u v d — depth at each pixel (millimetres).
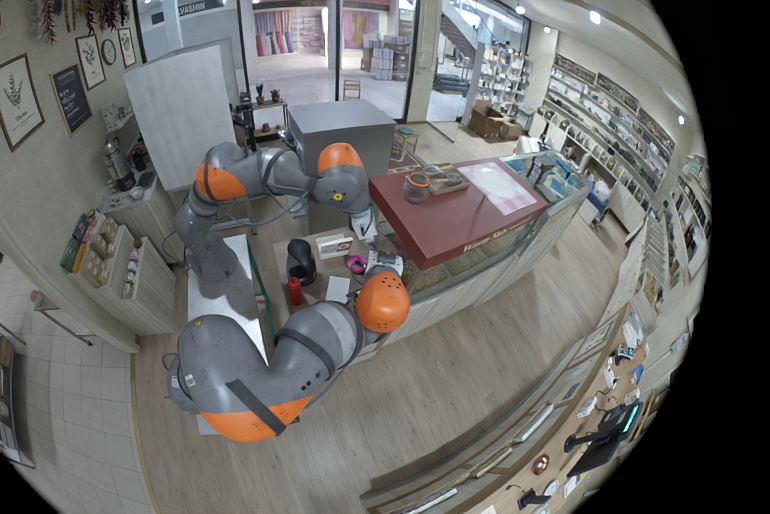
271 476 977
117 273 1358
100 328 1195
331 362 358
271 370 326
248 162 686
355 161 641
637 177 1821
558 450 296
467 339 1664
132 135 2320
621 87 1622
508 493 257
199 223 1004
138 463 815
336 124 1553
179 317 1872
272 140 4119
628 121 1709
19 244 611
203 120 1628
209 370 264
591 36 1510
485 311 1824
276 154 678
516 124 4472
